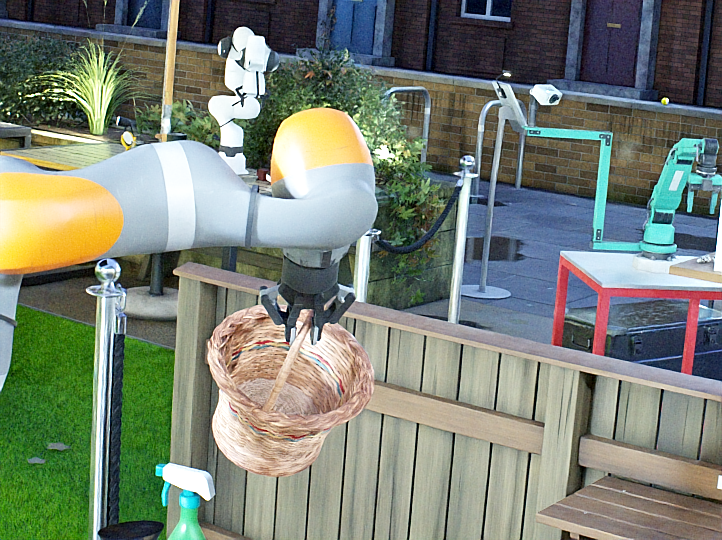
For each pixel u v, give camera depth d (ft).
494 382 11.763
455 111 45.447
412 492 12.231
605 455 11.131
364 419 12.430
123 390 20.312
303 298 6.639
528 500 11.634
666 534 9.943
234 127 24.647
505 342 11.469
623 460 11.054
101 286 13.377
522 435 11.499
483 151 44.983
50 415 18.801
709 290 17.528
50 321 23.613
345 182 6.067
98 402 13.440
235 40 23.660
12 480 16.310
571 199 42.345
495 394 11.771
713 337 22.820
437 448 12.061
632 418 11.146
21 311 23.982
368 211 6.136
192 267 13.135
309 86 27.060
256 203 5.946
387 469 12.326
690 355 19.508
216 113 24.594
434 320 11.902
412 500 12.247
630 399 11.151
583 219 38.912
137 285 26.723
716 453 10.798
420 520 12.172
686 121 41.553
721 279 15.952
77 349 22.072
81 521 15.414
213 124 30.243
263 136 27.252
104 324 13.374
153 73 51.825
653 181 42.144
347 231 6.116
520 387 11.642
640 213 40.769
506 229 36.378
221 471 13.278
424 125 45.003
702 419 10.862
